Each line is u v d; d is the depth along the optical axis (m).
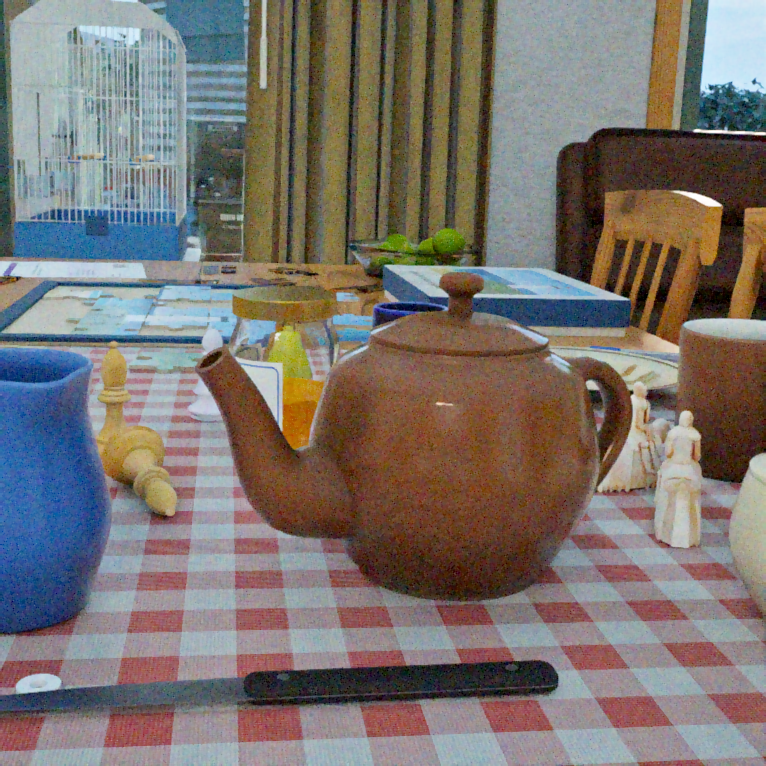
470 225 2.638
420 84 2.537
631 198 1.780
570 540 0.589
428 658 0.445
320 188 2.658
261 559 0.545
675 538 0.582
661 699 0.418
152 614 0.476
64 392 0.430
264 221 2.596
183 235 2.301
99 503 0.461
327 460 0.490
